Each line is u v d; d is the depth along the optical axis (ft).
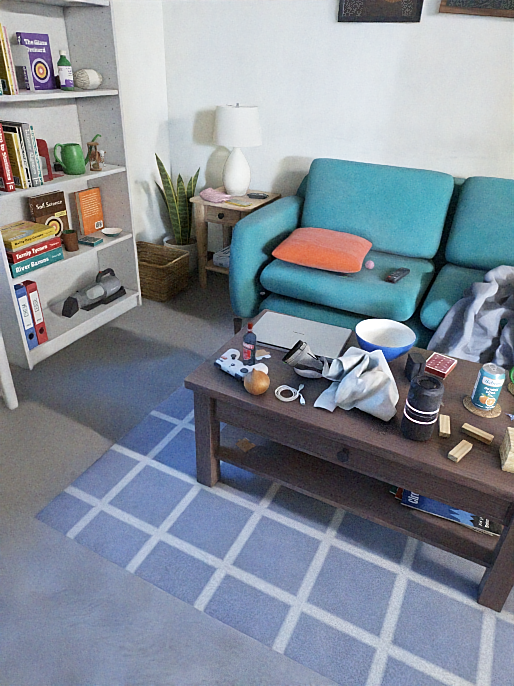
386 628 4.112
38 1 6.642
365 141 8.601
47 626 4.060
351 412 4.360
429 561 4.677
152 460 5.729
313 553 4.715
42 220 7.536
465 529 4.453
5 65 5.867
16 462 5.661
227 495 5.306
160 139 10.150
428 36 7.513
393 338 5.317
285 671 3.816
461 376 4.917
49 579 4.421
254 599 4.297
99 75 7.314
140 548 4.705
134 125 9.372
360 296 6.925
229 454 5.201
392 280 6.967
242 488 5.399
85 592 4.325
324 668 3.827
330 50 8.224
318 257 7.100
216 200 8.846
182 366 7.511
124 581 4.426
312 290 7.221
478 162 7.943
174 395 6.835
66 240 7.589
